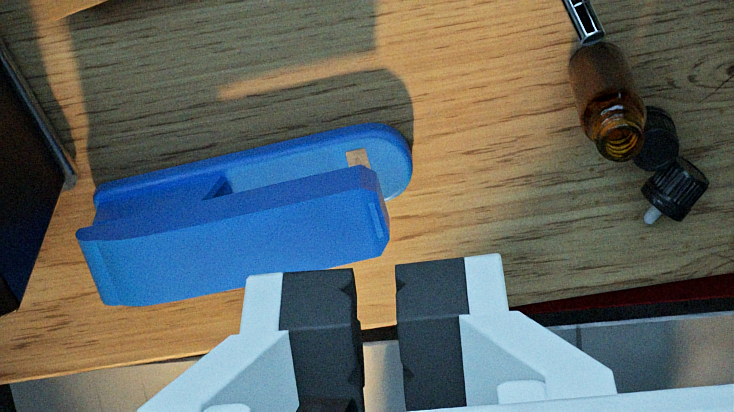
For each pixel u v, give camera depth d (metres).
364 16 0.618
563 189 0.656
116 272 0.616
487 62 0.628
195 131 0.642
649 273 0.677
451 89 0.634
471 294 0.205
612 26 0.621
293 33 0.621
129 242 0.606
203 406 0.187
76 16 0.617
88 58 0.625
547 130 0.643
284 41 0.623
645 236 0.668
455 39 0.623
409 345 0.203
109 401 0.823
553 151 0.648
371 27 0.620
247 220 0.600
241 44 0.623
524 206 0.660
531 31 0.622
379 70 0.629
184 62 0.627
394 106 0.637
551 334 0.194
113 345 0.692
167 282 0.614
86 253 0.618
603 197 0.658
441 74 0.630
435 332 0.202
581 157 0.649
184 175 0.641
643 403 0.166
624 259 0.673
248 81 0.631
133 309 0.683
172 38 0.622
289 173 0.641
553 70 0.630
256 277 0.214
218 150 0.646
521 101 0.637
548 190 0.657
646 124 0.626
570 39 0.624
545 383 0.184
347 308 0.205
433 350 0.203
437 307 0.203
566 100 0.637
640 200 0.659
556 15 0.619
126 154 0.646
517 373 0.191
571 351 0.189
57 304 0.681
